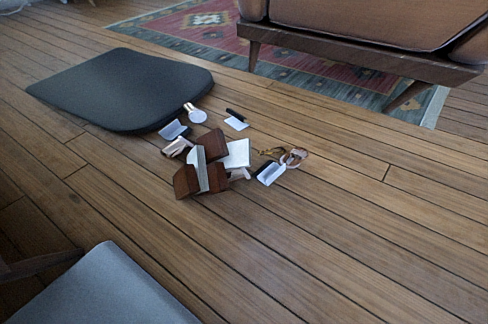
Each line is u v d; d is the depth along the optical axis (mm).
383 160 419
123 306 255
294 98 560
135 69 616
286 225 340
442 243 316
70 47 806
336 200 366
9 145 473
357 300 274
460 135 458
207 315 268
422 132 466
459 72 318
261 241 325
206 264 306
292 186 386
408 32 304
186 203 369
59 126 511
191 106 468
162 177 406
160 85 551
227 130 487
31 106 566
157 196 380
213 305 274
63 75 585
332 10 329
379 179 391
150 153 447
